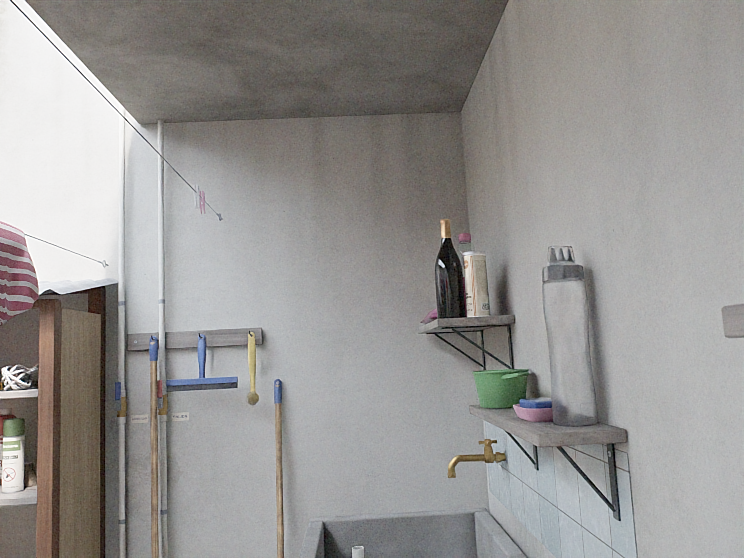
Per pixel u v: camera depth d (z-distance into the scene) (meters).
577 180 1.190
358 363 2.213
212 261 2.244
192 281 2.233
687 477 0.837
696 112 0.775
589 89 1.110
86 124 2.294
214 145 2.299
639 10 0.910
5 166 2.265
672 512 0.881
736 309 0.404
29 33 2.332
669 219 0.853
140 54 1.785
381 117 2.332
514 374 1.407
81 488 1.945
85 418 1.999
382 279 2.254
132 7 1.549
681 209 0.821
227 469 2.154
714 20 0.728
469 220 2.281
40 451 1.774
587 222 1.150
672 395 0.867
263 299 2.232
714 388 0.764
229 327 2.216
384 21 1.677
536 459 1.531
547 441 1.008
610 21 1.010
